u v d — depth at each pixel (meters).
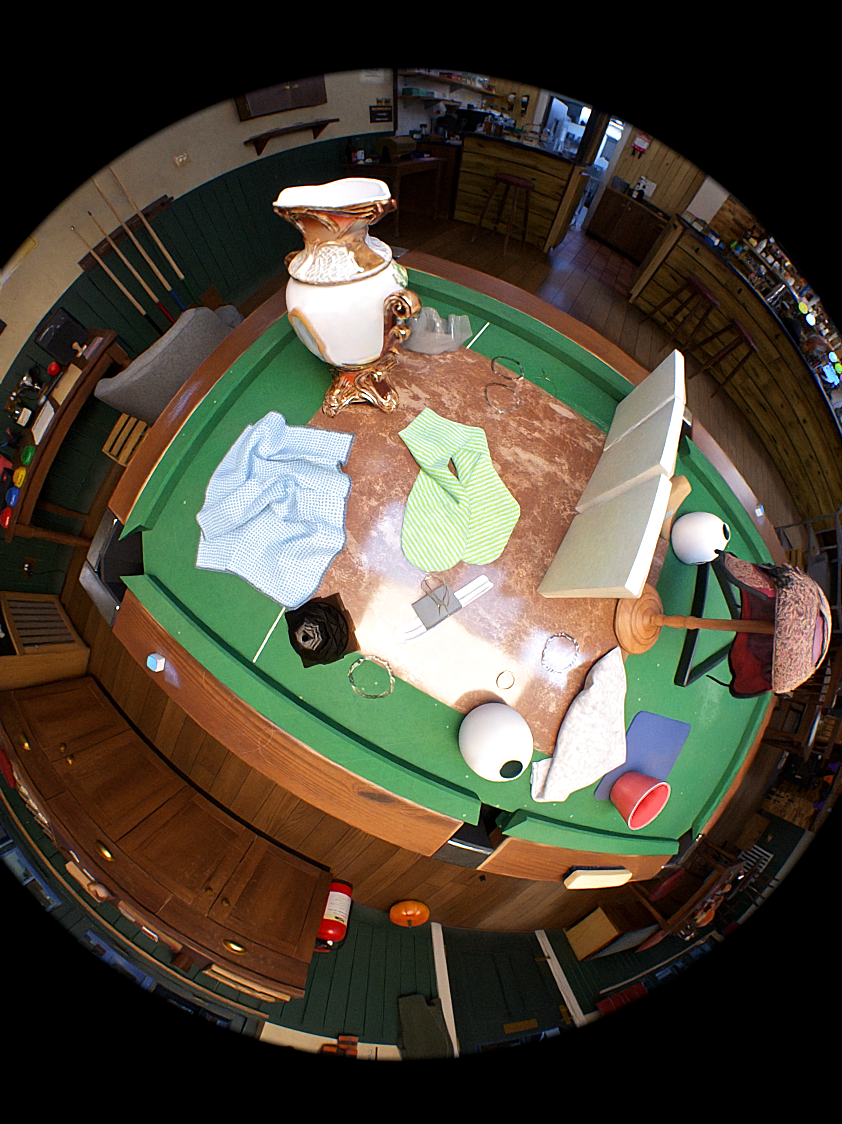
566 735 0.396
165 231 0.531
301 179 0.774
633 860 0.336
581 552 0.365
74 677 1.023
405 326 0.280
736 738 0.398
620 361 0.457
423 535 0.449
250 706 0.390
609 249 1.627
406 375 0.484
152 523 0.448
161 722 1.147
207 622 0.441
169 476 0.433
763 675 0.171
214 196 0.533
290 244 1.289
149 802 0.743
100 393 0.427
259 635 0.439
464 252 1.485
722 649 0.425
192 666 0.394
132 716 1.144
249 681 0.393
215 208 0.621
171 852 0.591
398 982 0.444
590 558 0.332
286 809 1.110
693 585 0.447
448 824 0.368
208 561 0.448
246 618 0.442
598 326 1.410
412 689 0.432
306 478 0.442
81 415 0.905
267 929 0.479
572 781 0.379
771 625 0.160
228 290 1.250
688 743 0.408
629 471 0.323
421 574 0.448
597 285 1.485
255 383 0.487
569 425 0.476
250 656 0.436
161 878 0.432
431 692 0.429
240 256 1.086
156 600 0.405
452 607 0.414
